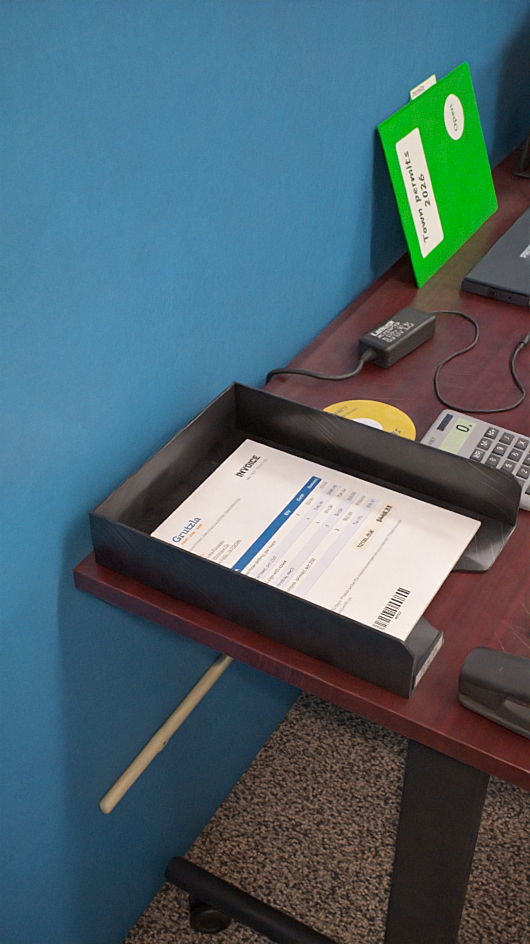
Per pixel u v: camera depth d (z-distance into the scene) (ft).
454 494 3.729
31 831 3.982
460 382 4.367
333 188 4.485
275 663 3.232
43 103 2.818
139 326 3.545
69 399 3.334
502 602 3.405
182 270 3.666
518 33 5.882
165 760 4.839
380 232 5.074
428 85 4.990
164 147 3.350
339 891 5.263
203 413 3.845
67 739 3.999
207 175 3.614
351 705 3.152
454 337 4.635
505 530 3.650
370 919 5.151
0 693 3.515
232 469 3.880
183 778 5.088
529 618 3.351
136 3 3.016
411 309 4.627
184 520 3.665
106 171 3.137
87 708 4.058
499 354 4.529
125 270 3.376
